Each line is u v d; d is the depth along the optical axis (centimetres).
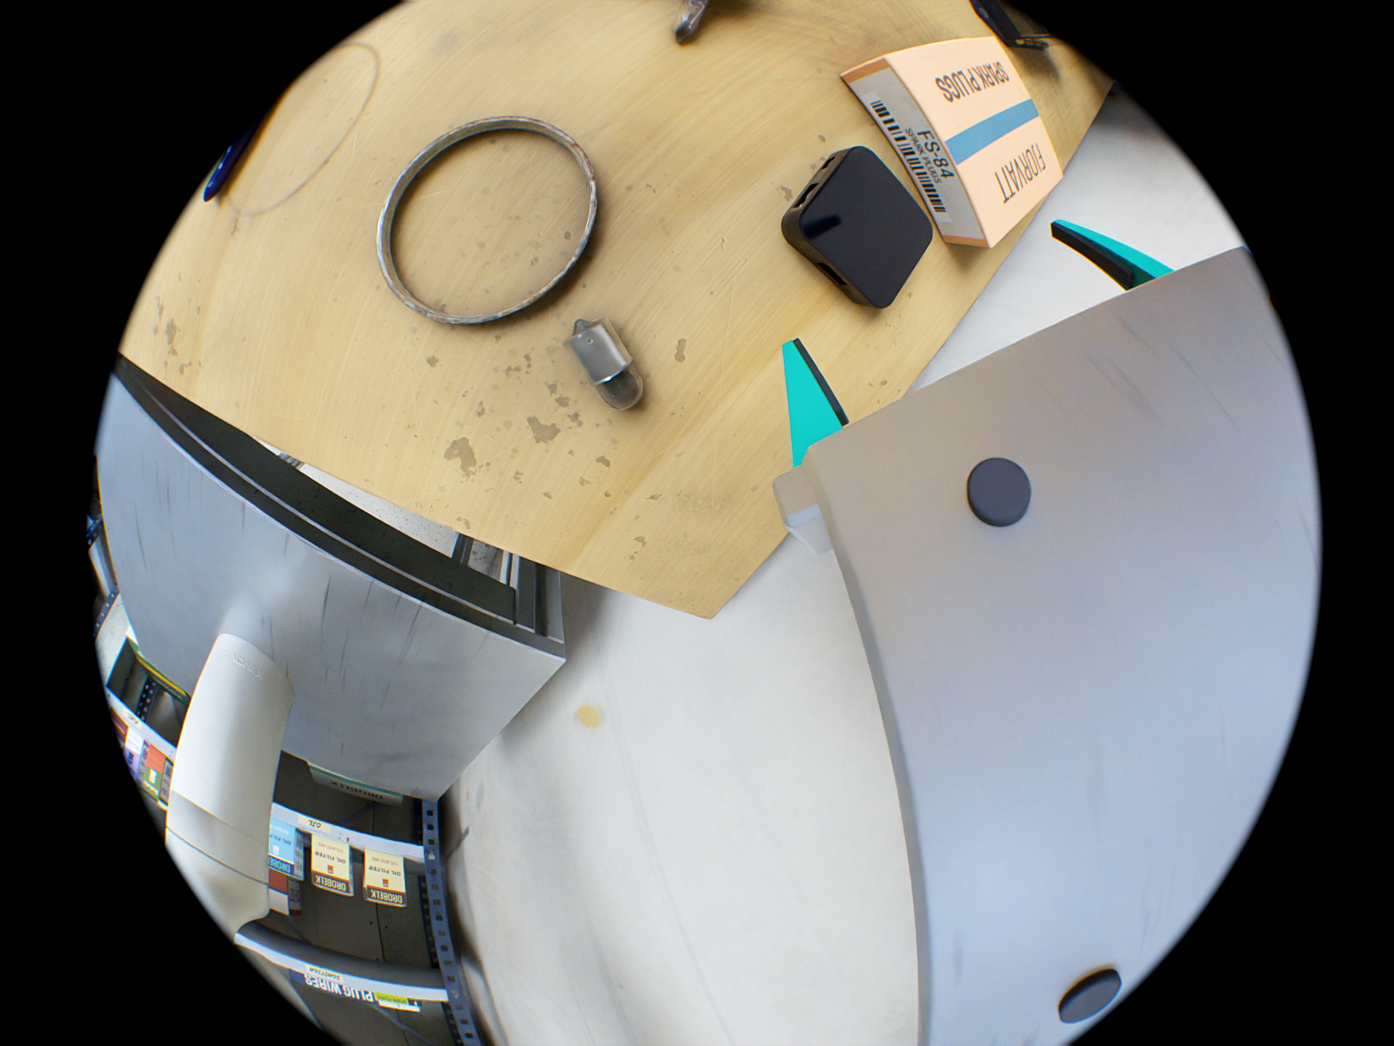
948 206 9.1
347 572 14.8
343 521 16.1
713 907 16.0
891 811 12.6
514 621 23.5
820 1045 6.4
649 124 6.7
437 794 32.2
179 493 6.1
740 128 7.3
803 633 20.1
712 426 14.1
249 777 8.1
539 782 37.8
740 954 13.1
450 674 21.7
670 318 11.2
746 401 13.9
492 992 30.3
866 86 5.7
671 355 12.0
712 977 13.0
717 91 6.1
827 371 14.1
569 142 6.0
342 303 6.5
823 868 13.3
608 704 32.0
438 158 5.1
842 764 15.4
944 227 10.4
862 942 9.8
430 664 20.6
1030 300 13.8
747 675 21.9
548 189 7.3
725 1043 9.0
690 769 22.2
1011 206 8.0
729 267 10.6
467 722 25.3
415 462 10.8
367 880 34.8
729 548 18.1
